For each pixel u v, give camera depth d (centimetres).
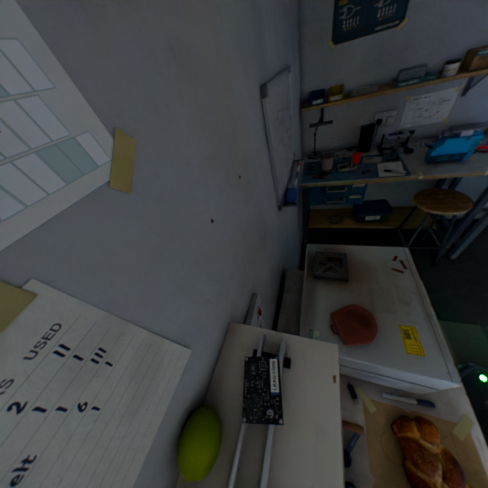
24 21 10.9
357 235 204.4
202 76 27.2
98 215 15.0
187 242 25.6
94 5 14.2
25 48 11.0
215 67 30.4
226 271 37.2
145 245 19.3
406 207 188.9
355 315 52.8
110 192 15.8
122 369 17.4
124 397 17.7
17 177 10.9
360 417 57.5
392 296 56.8
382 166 133.0
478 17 103.1
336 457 23.7
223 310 36.6
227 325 38.6
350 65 129.6
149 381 20.2
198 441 23.5
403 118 143.0
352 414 58.3
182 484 25.2
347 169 138.4
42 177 11.9
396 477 48.5
